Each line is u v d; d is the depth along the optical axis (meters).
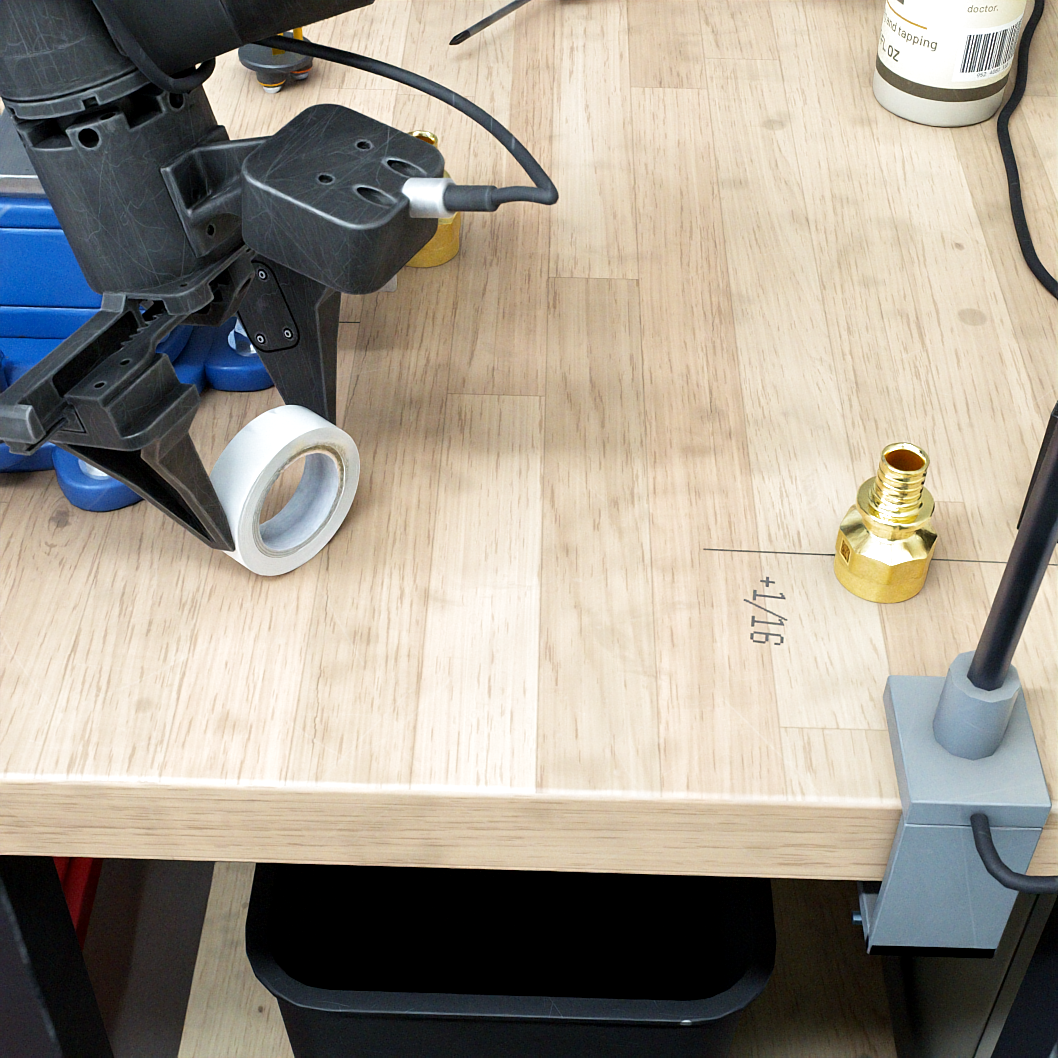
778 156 0.809
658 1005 0.828
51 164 0.487
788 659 0.568
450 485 0.631
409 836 0.542
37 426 0.476
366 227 0.451
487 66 0.870
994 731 0.514
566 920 1.299
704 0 0.930
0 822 0.543
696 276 0.734
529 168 0.455
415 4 0.921
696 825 0.534
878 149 0.815
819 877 0.552
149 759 0.533
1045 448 0.589
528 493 0.628
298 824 0.539
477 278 0.730
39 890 0.697
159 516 0.616
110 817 0.539
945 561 0.605
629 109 0.840
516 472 0.637
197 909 1.540
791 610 0.585
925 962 1.258
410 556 0.602
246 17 0.468
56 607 0.581
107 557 0.600
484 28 0.869
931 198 0.783
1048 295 0.727
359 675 0.560
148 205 0.491
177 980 1.486
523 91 0.852
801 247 0.752
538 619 0.580
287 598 0.586
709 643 0.573
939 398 0.674
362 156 0.471
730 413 0.665
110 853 0.553
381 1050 0.871
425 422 0.658
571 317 0.710
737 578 0.597
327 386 0.589
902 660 0.569
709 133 0.824
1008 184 0.788
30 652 0.565
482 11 0.916
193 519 0.560
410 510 0.620
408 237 0.473
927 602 0.589
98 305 0.622
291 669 0.562
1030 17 0.911
